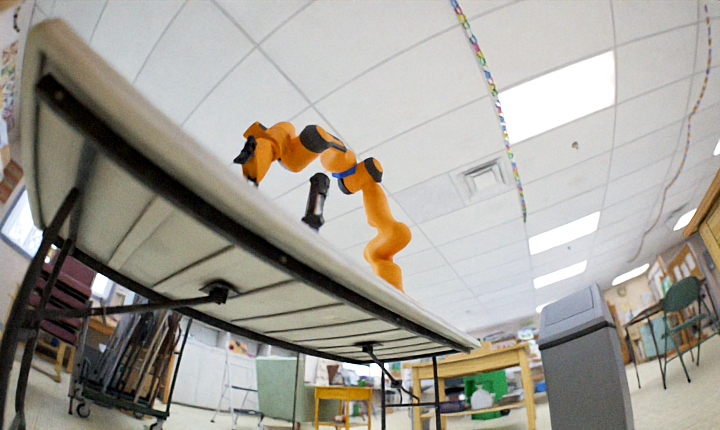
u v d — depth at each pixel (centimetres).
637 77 145.7
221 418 240.2
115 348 105.0
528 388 173.1
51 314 24.1
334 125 210.6
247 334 95.1
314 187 78.7
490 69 167.7
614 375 68.0
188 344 301.6
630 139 198.8
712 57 95.3
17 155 157.2
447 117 203.0
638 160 219.0
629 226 328.5
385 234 104.9
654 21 102.4
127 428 87.3
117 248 48.9
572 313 100.9
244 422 249.4
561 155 225.8
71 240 40.6
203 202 33.7
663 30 104.3
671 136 183.5
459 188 266.9
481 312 612.0
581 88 167.9
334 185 265.0
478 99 188.2
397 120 206.8
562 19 128.0
